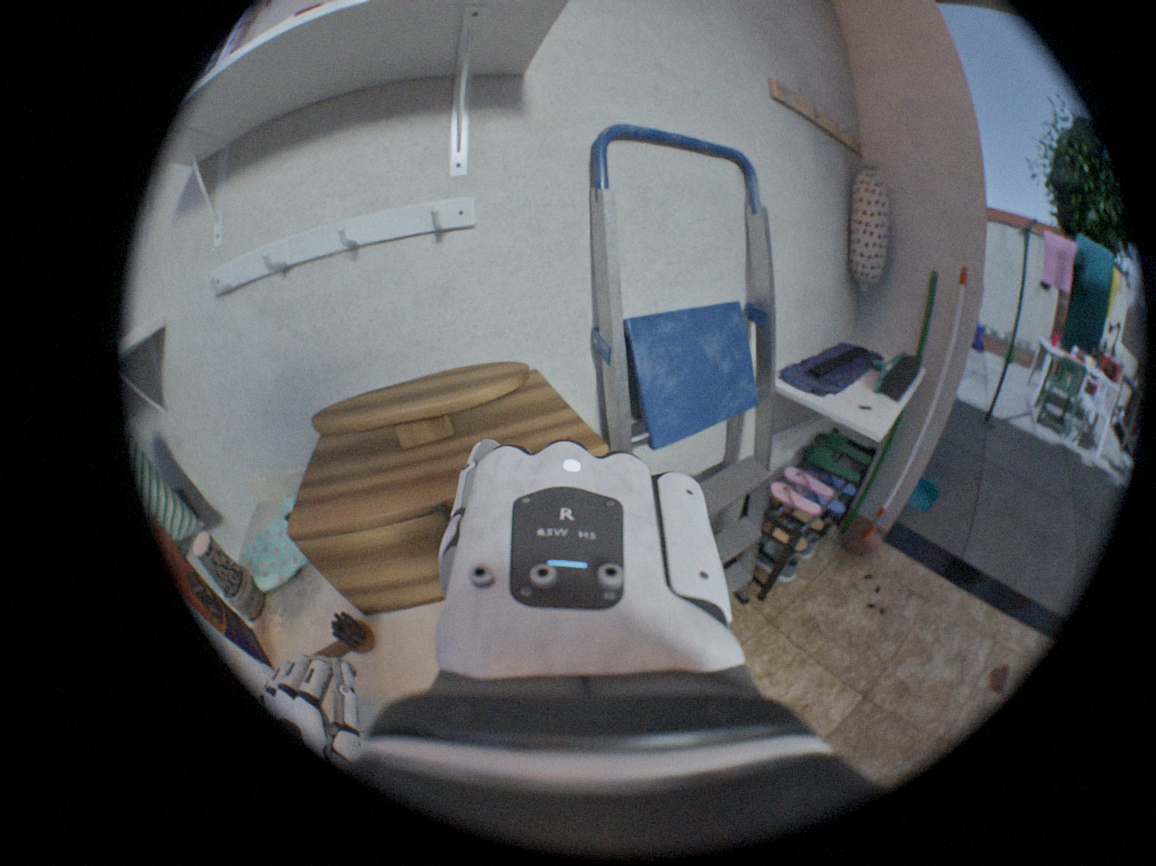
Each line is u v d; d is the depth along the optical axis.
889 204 0.827
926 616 0.538
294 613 0.110
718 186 0.556
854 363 0.823
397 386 0.269
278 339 0.250
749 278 0.673
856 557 0.960
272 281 0.226
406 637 0.163
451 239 0.362
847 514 1.174
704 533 0.075
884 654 0.486
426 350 0.386
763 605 0.866
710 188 0.548
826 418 1.209
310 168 0.214
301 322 0.269
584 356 0.521
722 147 0.508
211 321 0.156
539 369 0.487
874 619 0.650
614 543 0.065
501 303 0.426
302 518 0.137
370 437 0.262
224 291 0.165
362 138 0.245
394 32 0.136
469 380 0.285
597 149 0.399
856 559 0.951
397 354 0.364
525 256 0.423
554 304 0.468
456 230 0.362
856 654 0.543
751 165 0.552
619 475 0.094
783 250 0.712
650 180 0.483
